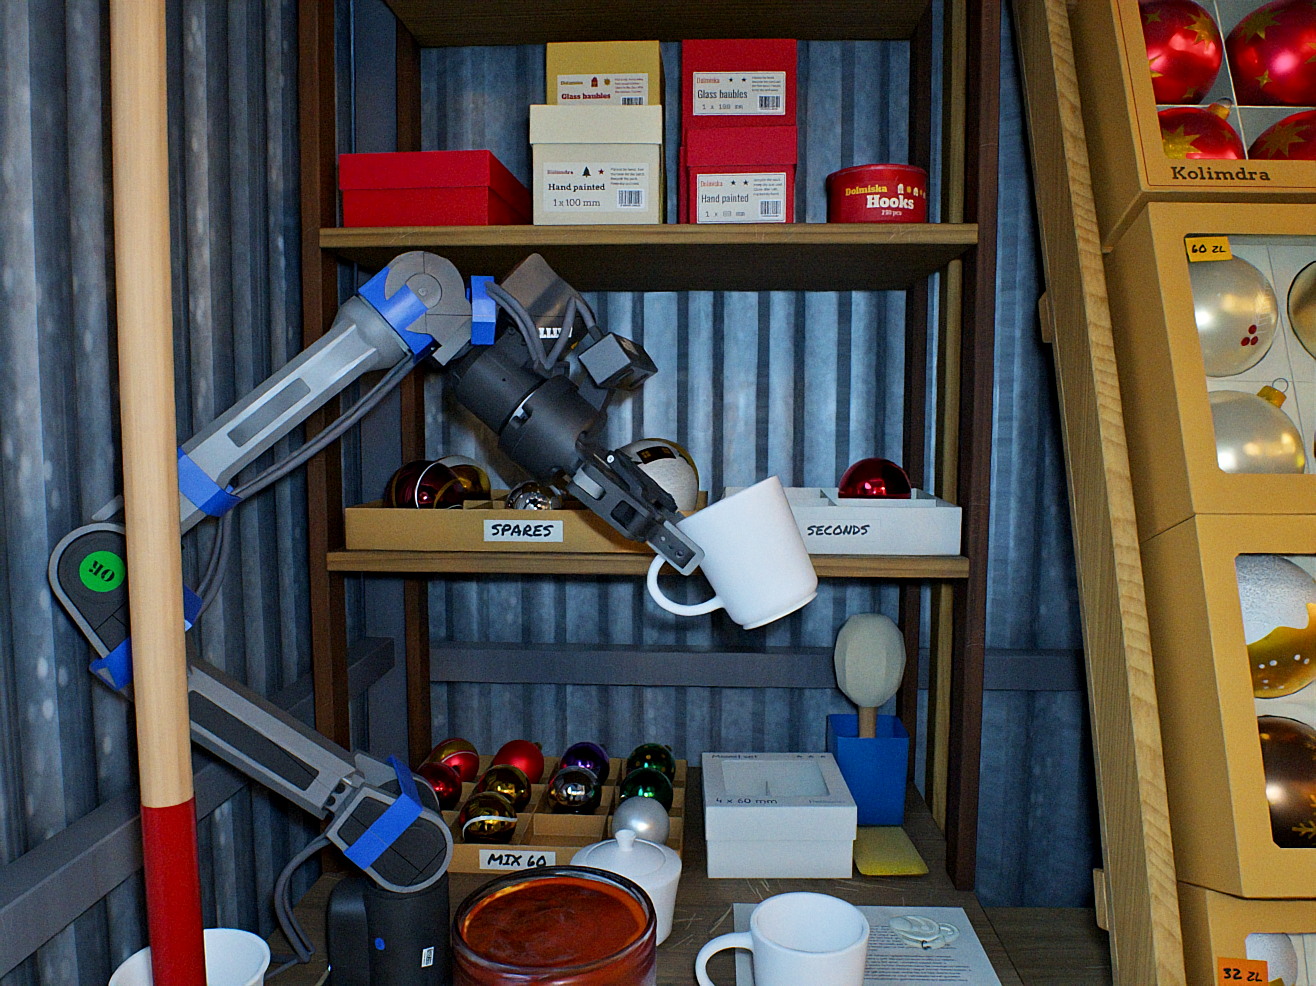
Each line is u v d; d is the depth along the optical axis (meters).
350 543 0.882
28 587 0.623
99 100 0.680
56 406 0.633
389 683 1.211
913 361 1.093
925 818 1.030
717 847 0.894
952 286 1.081
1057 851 1.248
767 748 1.241
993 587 1.221
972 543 0.842
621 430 1.215
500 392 0.669
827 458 1.219
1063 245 0.720
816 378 1.212
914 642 1.121
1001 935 0.934
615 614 1.236
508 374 0.671
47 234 0.622
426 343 0.654
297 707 0.919
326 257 0.862
